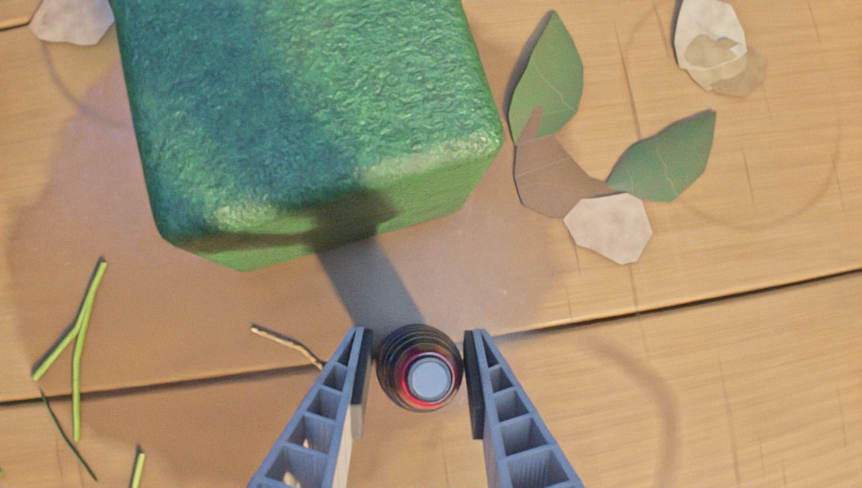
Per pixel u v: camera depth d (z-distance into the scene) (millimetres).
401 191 146
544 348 208
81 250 203
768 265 217
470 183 162
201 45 134
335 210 145
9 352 197
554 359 208
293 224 146
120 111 210
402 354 128
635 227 215
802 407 211
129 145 209
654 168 216
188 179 130
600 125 220
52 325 199
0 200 203
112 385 198
